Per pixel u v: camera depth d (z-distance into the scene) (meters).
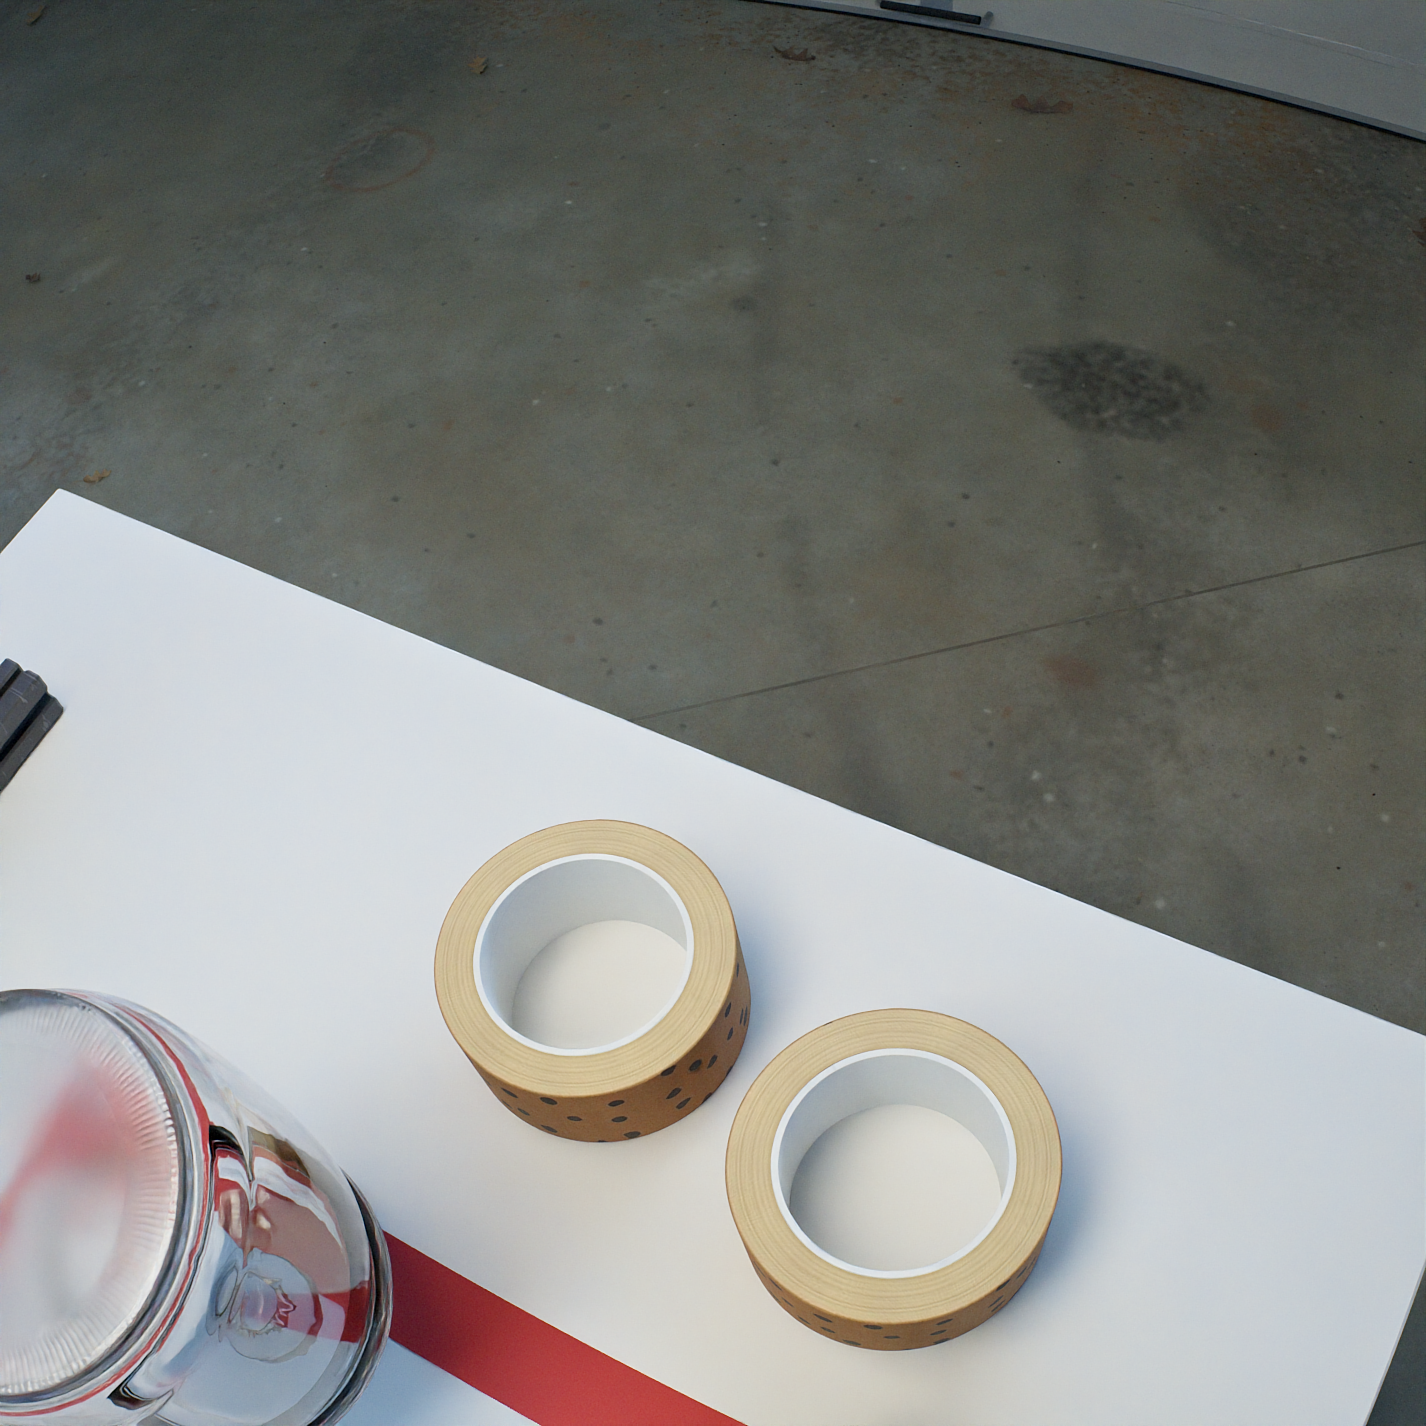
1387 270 1.901
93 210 2.414
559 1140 0.539
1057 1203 0.500
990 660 1.592
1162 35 2.170
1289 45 2.064
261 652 0.698
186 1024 0.584
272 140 2.447
